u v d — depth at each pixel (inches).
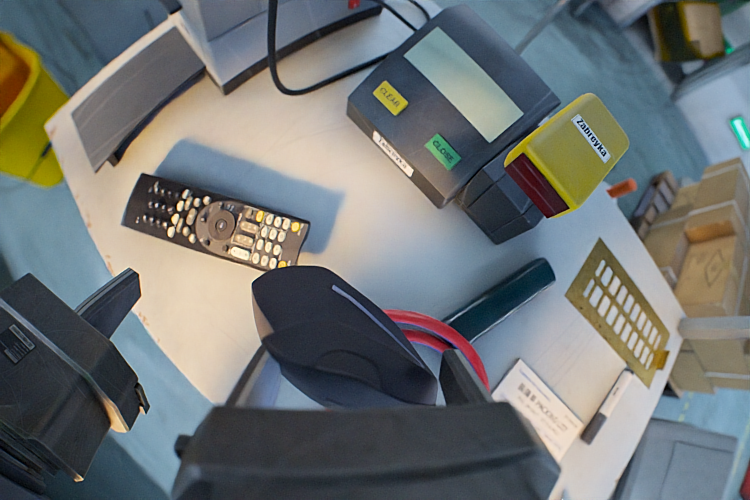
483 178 10.51
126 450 16.24
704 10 66.01
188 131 6.66
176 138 6.36
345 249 10.49
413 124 10.24
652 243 59.01
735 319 17.88
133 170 5.21
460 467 2.69
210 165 7.47
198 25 3.70
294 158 9.40
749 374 47.09
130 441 17.09
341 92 10.29
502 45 9.64
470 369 5.31
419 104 9.95
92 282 15.05
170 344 6.58
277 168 9.05
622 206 68.00
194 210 6.53
